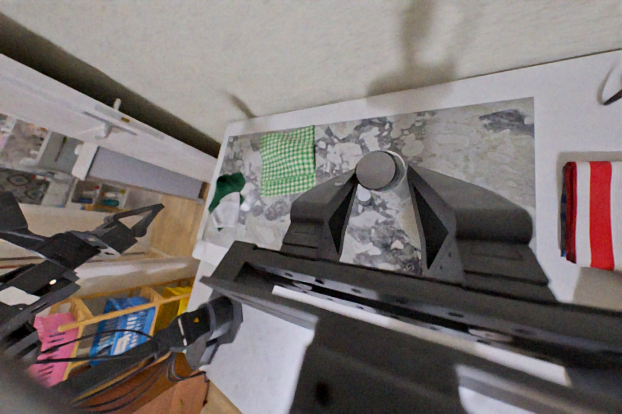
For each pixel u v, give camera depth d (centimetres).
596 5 25.5
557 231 27.4
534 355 5.5
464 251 5.6
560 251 26.8
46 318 91.5
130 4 36.8
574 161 26.4
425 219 9.6
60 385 35.0
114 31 43.6
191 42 42.8
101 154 123.5
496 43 32.1
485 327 5.2
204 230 65.8
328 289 8.3
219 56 45.2
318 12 32.3
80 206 253.6
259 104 61.3
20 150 299.4
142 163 143.7
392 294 5.4
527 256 5.0
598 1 25.1
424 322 6.6
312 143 50.2
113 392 101.0
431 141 38.0
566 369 5.5
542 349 5.3
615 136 26.8
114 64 54.8
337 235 11.0
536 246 27.9
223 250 59.2
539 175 29.6
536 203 29.0
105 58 53.0
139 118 89.3
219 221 62.1
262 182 57.5
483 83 36.0
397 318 7.4
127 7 37.5
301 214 8.2
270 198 54.8
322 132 51.4
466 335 6.2
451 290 5.1
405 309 7.0
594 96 28.7
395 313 7.0
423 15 30.1
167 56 48.2
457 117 36.7
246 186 60.8
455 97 37.8
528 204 29.3
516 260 5.0
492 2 27.1
